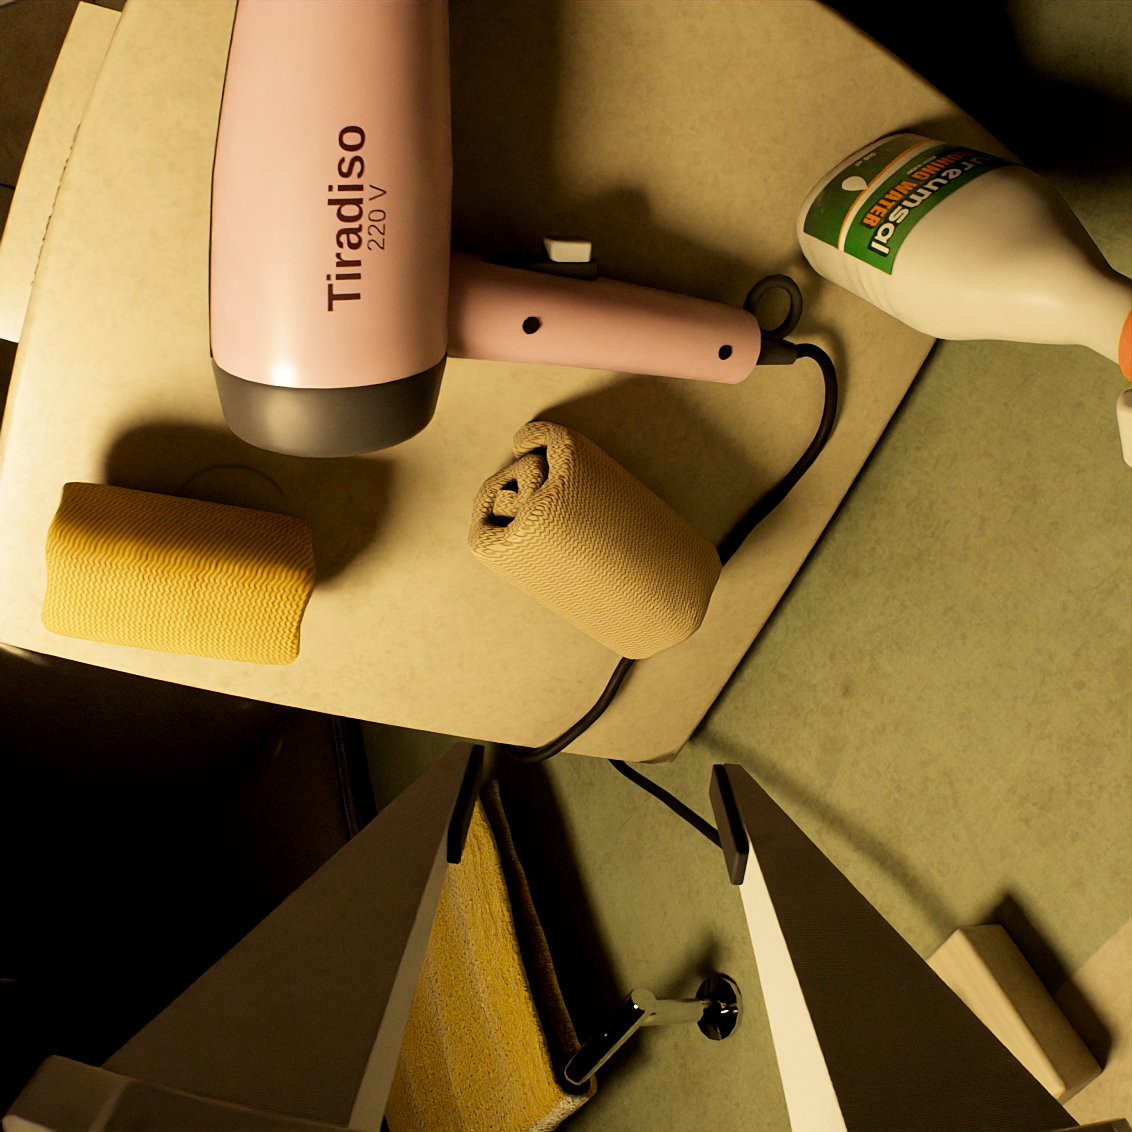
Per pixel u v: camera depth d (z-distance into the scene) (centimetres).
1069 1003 28.7
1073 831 31.1
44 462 31.1
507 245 32.7
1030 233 26.1
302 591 31.4
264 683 40.0
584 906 59.4
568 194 32.2
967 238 27.3
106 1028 103.9
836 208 32.6
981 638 37.7
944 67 46.3
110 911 118.3
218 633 30.8
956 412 41.8
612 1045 42.7
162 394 31.5
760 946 11.6
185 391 31.7
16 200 30.4
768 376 39.3
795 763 46.1
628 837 57.2
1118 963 27.5
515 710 45.6
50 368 29.3
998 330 27.6
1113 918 28.3
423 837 12.5
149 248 28.4
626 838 57.3
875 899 39.0
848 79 32.5
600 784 61.5
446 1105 55.2
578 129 30.9
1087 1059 26.4
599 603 35.9
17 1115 5.6
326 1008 8.4
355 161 22.5
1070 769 32.1
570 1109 44.5
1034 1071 26.0
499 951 52.5
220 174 23.5
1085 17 36.9
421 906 10.8
